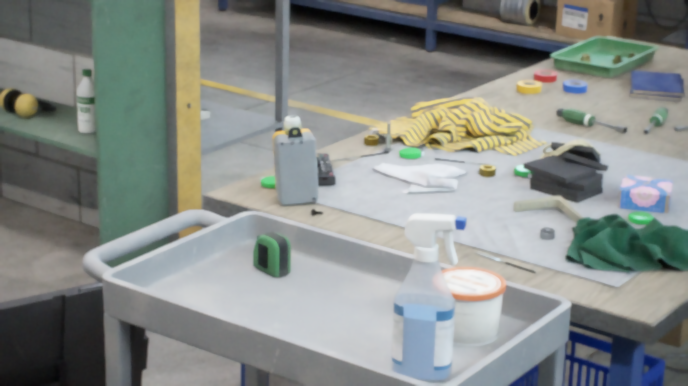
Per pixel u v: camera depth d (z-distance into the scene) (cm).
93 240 493.9
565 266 271.4
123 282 250.8
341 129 615.9
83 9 479.5
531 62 725.5
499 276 246.7
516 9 716.3
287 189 297.5
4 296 449.5
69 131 468.1
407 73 701.4
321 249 275.8
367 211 296.3
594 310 255.0
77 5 480.7
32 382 303.6
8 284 458.1
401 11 749.3
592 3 689.3
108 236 458.8
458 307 240.6
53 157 507.5
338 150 333.3
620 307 255.2
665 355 371.3
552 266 271.3
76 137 462.5
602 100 375.9
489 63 722.0
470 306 240.1
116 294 251.3
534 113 363.9
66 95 495.4
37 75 501.5
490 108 349.8
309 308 256.0
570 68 401.7
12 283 458.9
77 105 493.3
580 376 335.4
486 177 317.3
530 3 715.5
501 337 246.6
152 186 470.2
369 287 265.1
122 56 446.4
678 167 326.3
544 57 735.2
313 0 774.9
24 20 498.2
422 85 682.2
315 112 638.2
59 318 298.6
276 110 516.6
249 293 261.5
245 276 268.6
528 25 722.0
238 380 400.6
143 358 313.5
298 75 694.0
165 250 265.1
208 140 494.9
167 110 467.6
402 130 340.4
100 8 434.5
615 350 260.8
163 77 463.2
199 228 486.9
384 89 674.5
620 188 300.6
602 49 424.0
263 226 282.9
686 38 655.1
